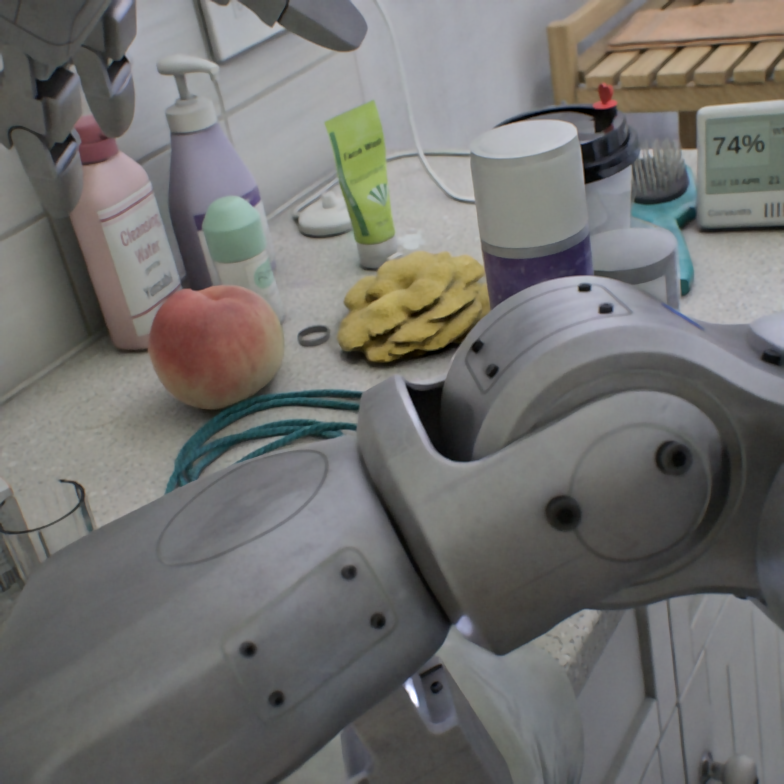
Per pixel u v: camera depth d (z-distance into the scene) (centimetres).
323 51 110.1
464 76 134.7
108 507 68.7
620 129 68.5
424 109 128.1
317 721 21.2
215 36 96.0
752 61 136.8
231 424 74.7
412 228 98.0
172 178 88.8
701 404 21.5
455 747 24.4
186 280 96.6
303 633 20.8
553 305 23.0
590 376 21.1
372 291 81.5
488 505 21.0
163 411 77.7
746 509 22.3
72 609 22.9
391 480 21.6
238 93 100.6
